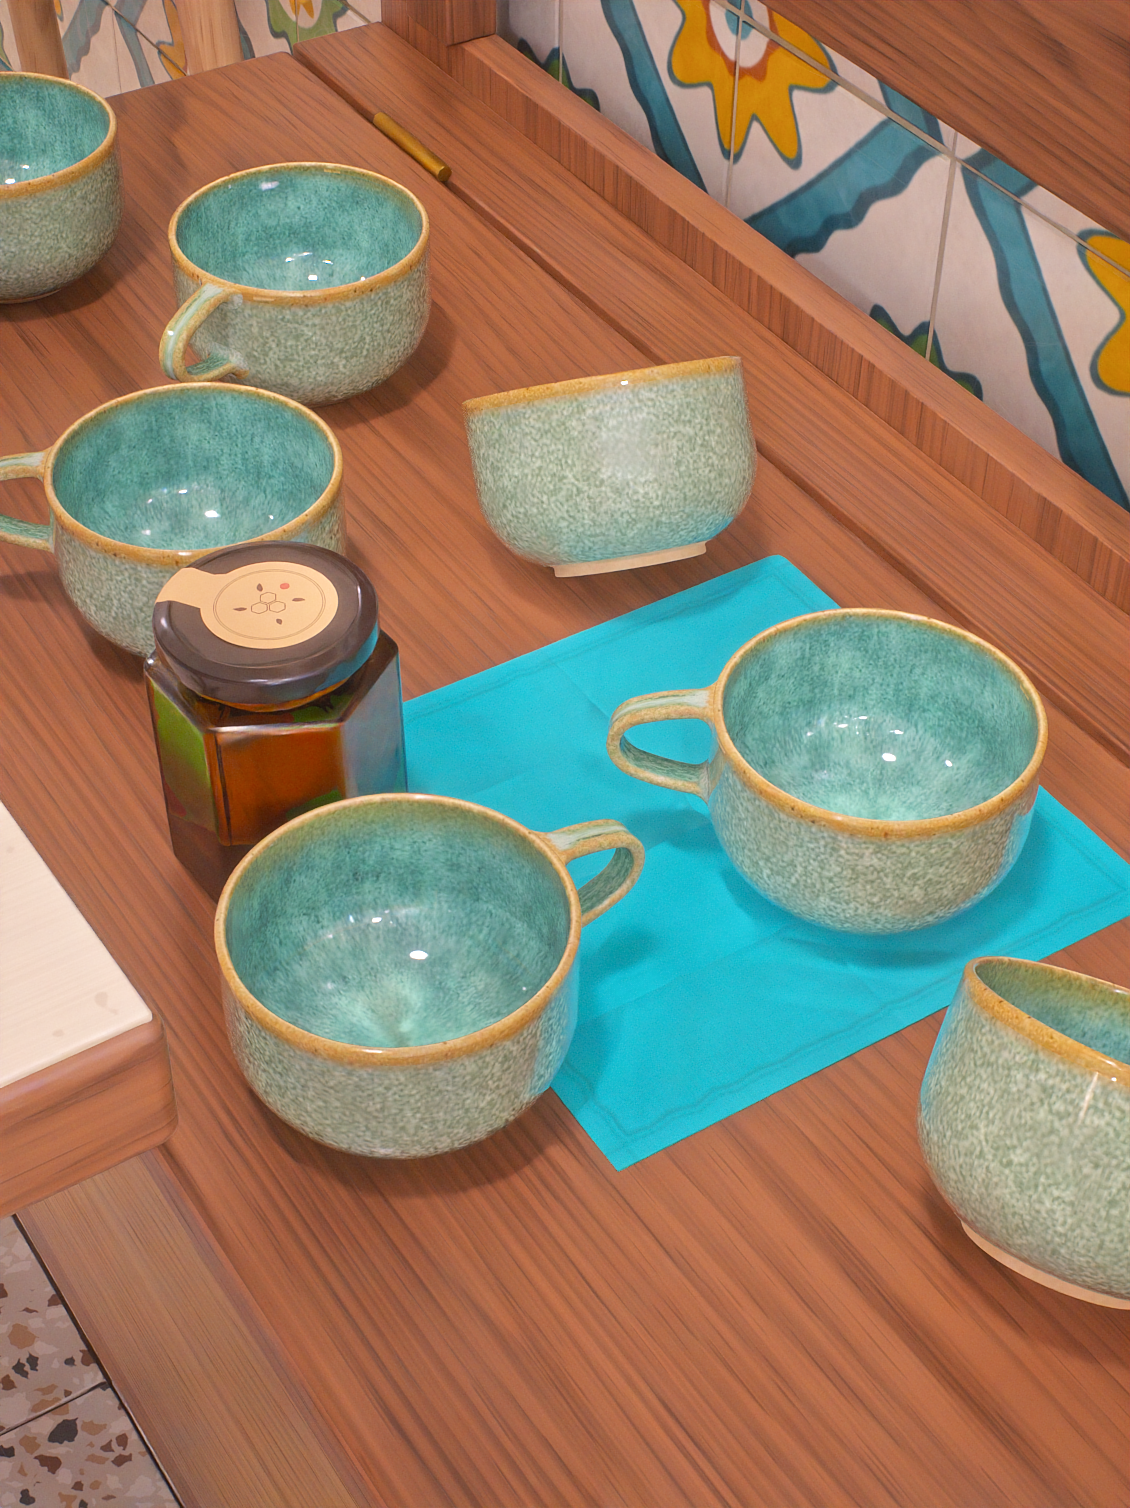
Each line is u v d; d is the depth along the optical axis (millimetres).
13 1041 340
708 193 1092
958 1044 626
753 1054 720
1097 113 761
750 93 1036
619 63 1118
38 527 848
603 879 719
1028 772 713
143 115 1140
